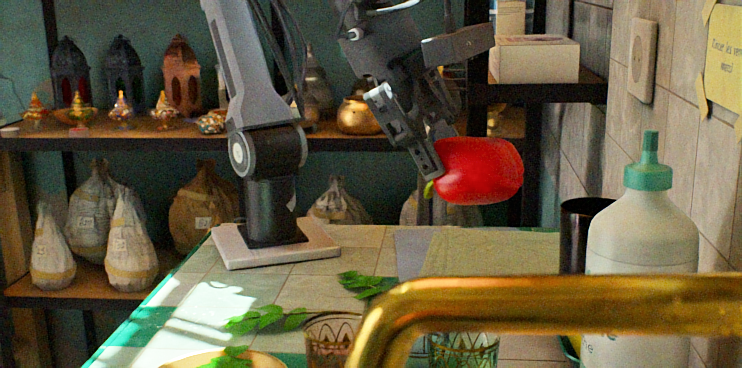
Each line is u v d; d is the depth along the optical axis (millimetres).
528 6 1355
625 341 552
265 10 1956
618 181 967
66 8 2011
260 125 978
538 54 1068
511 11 1248
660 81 774
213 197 1913
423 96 792
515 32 1256
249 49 1015
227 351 718
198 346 769
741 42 547
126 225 1788
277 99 1014
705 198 633
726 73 577
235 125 985
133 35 2011
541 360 726
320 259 996
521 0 1248
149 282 1832
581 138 1324
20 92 2088
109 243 1810
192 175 2099
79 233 1936
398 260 978
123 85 1985
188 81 2029
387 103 733
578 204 856
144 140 1661
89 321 2252
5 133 1713
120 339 788
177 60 1875
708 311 271
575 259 812
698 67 654
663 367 553
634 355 552
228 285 919
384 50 754
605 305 275
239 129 971
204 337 788
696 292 273
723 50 584
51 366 2278
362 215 1918
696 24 661
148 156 2098
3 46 2058
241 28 1018
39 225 1813
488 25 787
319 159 2047
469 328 284
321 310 845
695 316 271
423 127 762
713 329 273
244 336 788
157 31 2001
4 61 2069
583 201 856
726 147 586
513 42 1102
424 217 1163
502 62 1075
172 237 2156
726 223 584
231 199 1936
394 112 734
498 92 1068
